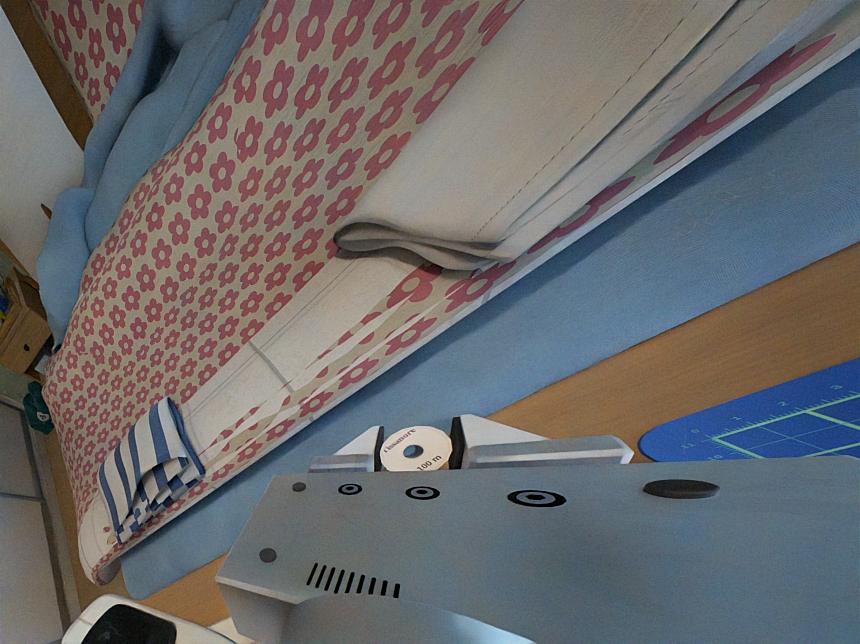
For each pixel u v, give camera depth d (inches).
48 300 46.01
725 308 10.82
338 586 3.19
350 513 4.10
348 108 25.23
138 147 39.13
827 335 10.14
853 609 2.33
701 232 16.67
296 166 27.02
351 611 2.50
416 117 22.40
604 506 3.17
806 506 2.84
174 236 32.03
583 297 17.83
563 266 18.48
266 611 3.68
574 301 17.94
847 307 10.13
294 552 3.82
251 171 29.22
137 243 33.25
